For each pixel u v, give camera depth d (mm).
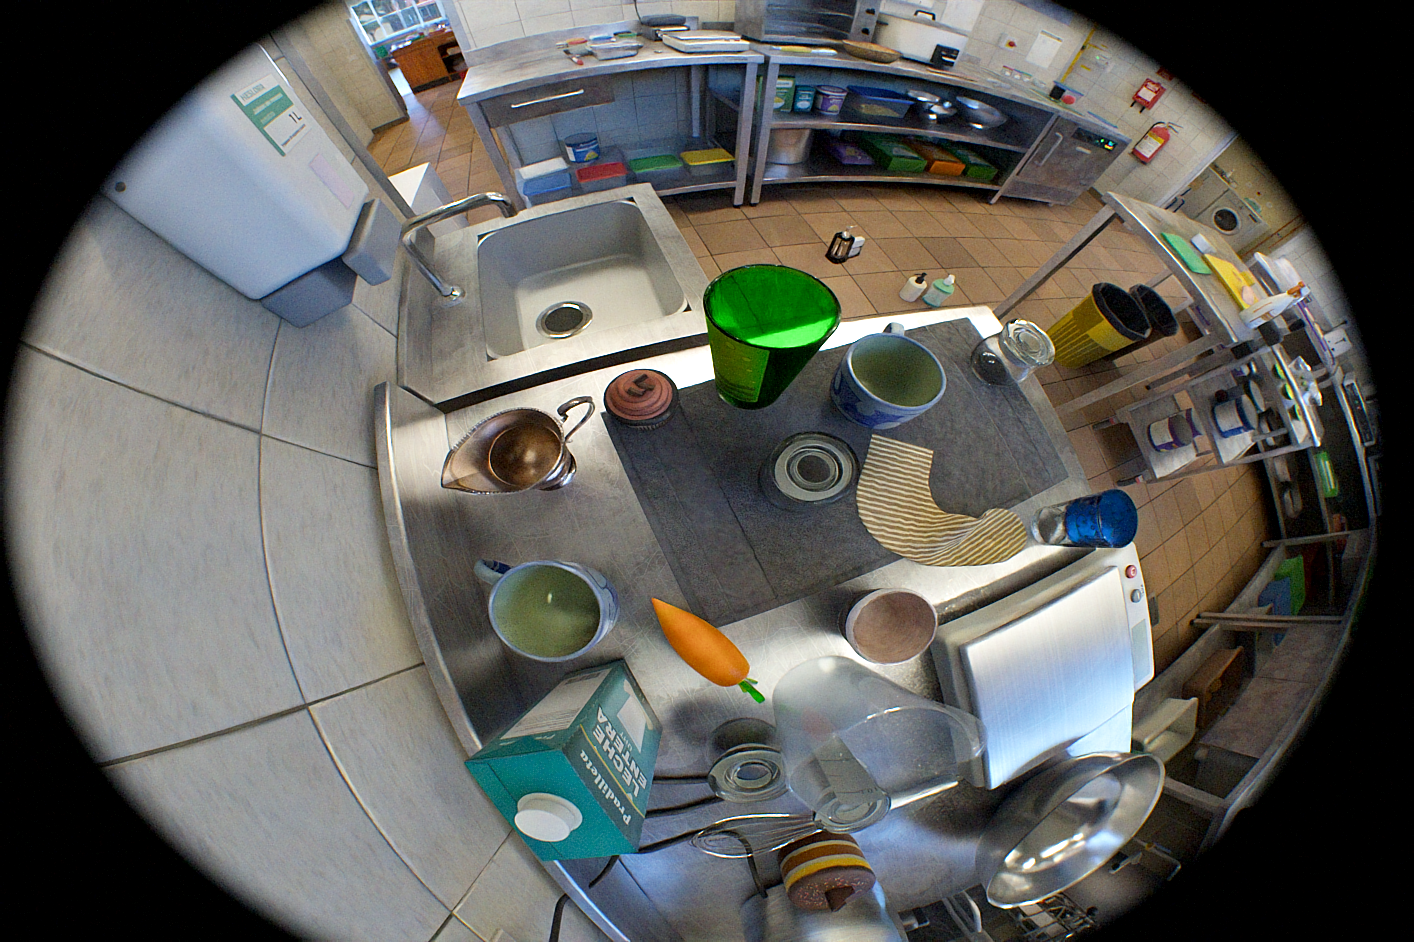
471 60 777
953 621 324
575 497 376
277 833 70
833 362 401
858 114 1134
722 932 235
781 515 364
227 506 149
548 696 266
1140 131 969
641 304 603
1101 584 278
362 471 288
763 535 361
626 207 517
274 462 194
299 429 223
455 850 160
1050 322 1456
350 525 255
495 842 199
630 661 339
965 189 1714
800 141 1311
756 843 283
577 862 221
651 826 292
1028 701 255
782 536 360
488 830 204
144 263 79
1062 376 1385
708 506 368
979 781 250
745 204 1615
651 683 334
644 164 1343
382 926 61
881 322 419
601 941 173
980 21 590
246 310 172
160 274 94
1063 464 376
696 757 314
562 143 1461
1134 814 173
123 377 83
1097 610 272
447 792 201
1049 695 255
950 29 548
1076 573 303
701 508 367
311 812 98
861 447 379
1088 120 809
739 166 1323
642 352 450
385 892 87
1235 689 685
